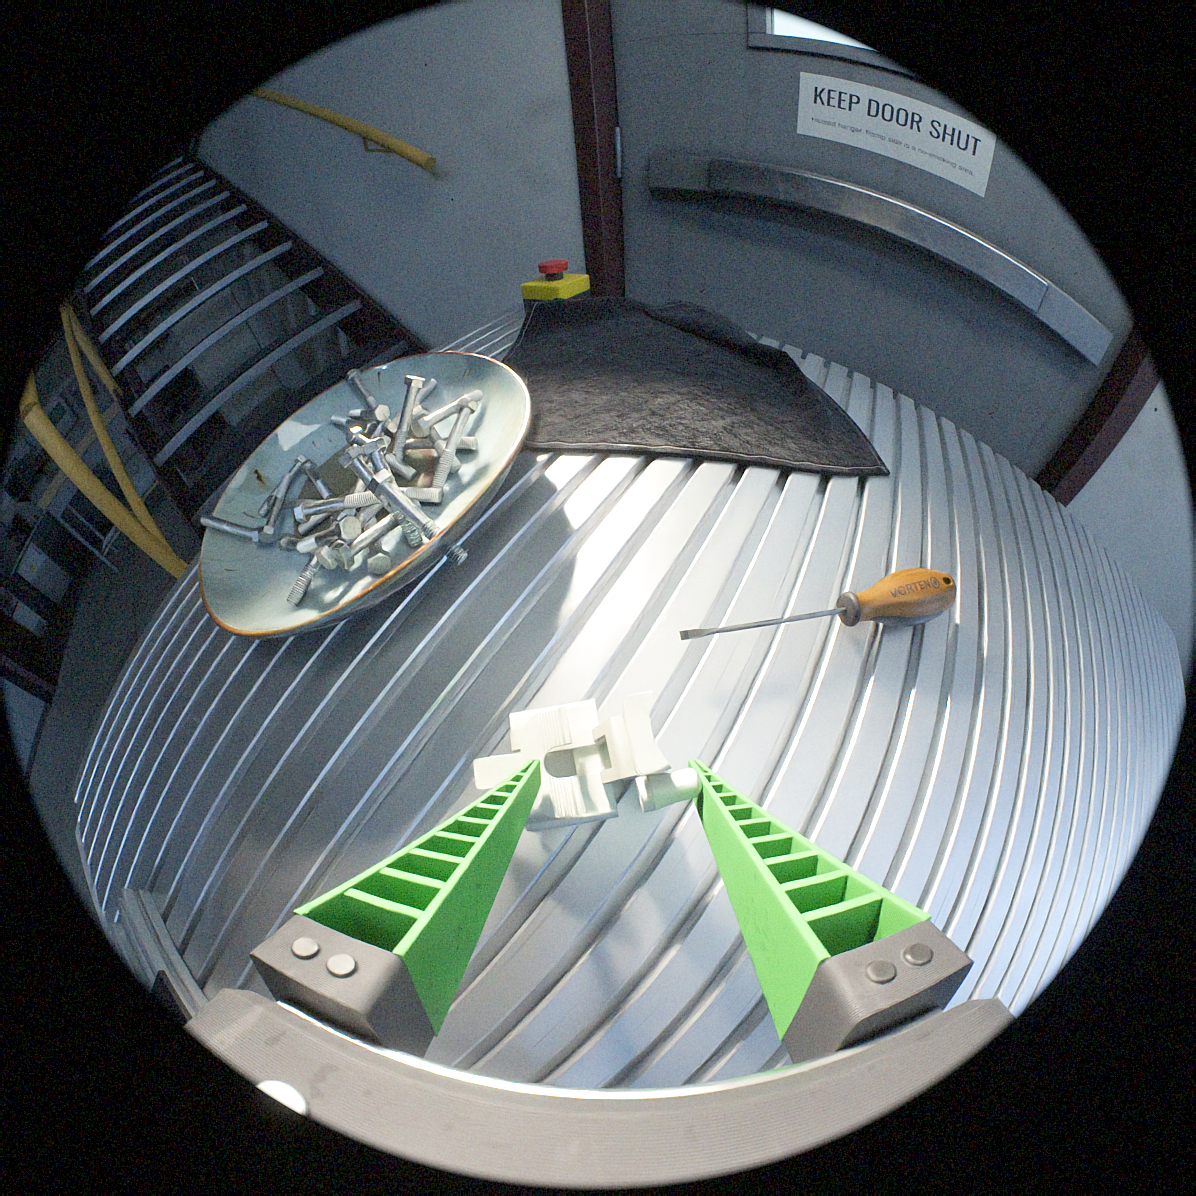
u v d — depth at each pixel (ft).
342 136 1.328
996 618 0.582
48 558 4.015
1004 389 1.102
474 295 2.647
